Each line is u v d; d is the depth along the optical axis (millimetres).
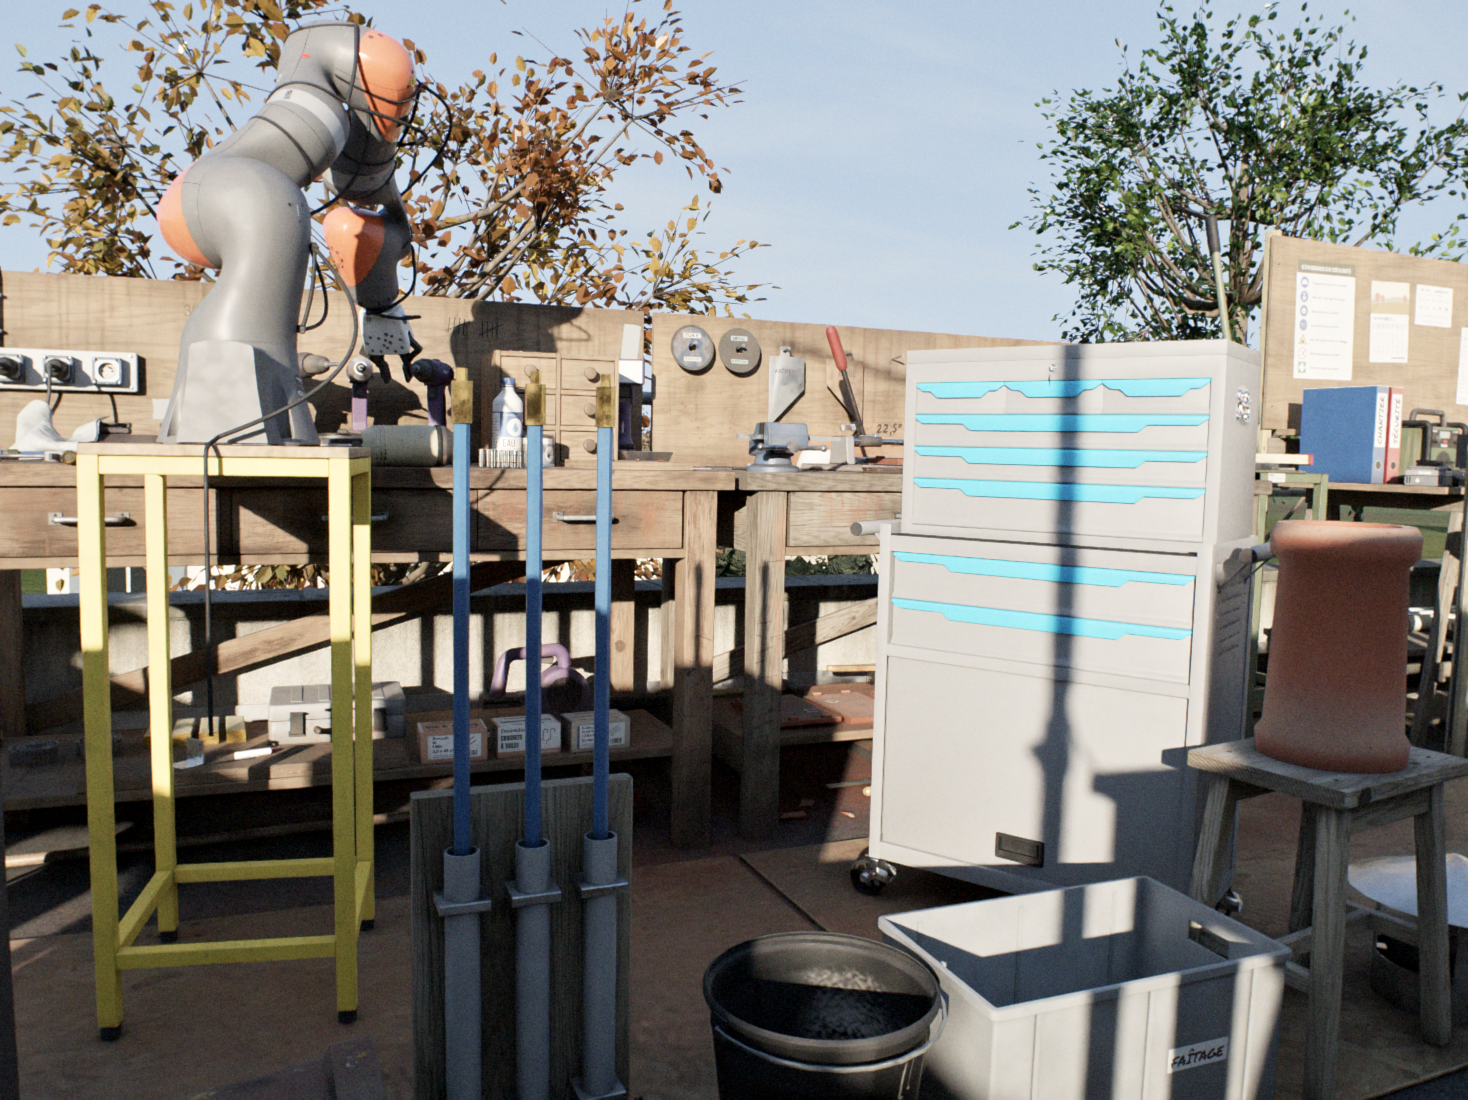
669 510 2421
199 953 1627
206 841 2416
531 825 1259
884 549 2173
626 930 1356
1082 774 1966
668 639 3069
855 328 3279
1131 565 1885
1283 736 1621
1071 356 1993
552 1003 1327
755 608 2521
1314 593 1590
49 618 2586
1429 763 1621
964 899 2227
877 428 3336
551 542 2327
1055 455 2020
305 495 2133
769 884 2312
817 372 3244
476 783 2958
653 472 2382
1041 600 1998
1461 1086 1572
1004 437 2086
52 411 2507
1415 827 1665
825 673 3406
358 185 2071
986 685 2070
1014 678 2035
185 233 1665
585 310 2965
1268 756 1647
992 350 2084
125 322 2549
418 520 2219
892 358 3326
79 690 2580
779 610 2541
